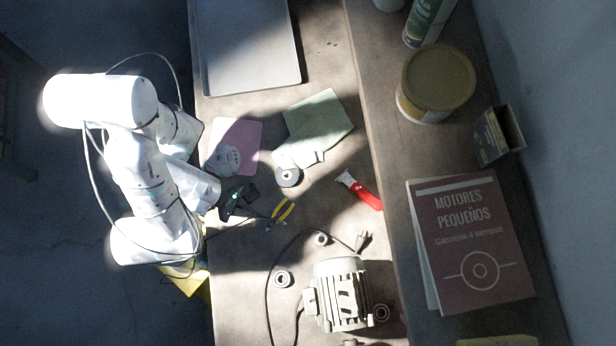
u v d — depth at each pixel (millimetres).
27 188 2178
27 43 2410
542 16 586
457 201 653
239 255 1247
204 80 1394
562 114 574
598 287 549
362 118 1368
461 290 617
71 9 2473
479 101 727
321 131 1340
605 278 534
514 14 652
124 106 699
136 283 2052
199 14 1468
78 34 2427
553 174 612
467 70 650
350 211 1285
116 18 2457
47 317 2006
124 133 741
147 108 745
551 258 645
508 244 636
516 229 667
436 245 635
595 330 566
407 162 696
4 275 2058
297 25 1461
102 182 2189
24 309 2015
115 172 792
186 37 2424
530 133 655
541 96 614
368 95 729
